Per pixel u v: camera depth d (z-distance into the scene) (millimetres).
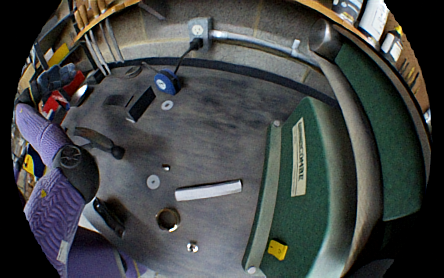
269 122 320
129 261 257
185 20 275
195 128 302
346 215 69
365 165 65
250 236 190
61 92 258
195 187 228
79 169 88
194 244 185
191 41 276
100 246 126
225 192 224
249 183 248
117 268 125
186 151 274
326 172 100
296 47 264
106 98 345
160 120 309
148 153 267
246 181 250
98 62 294
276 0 173
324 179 99
